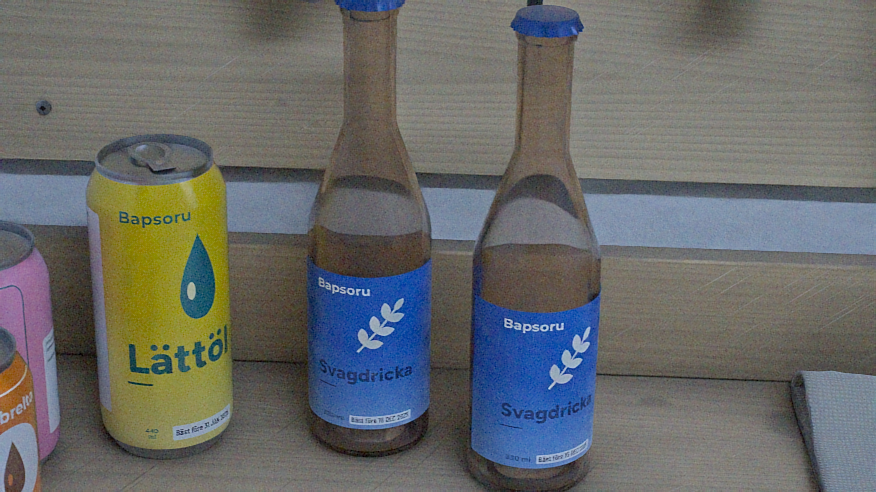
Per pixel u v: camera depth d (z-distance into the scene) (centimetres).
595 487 84.8
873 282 92.0
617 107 89.6
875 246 93.5
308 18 88.5
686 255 92.6
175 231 80.9
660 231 93.8
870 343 93.4
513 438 82.2
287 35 88.9
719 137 90.0
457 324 94.2
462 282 93.2
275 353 95.4
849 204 92.6
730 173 90.8
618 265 92.3
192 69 89.9
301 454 87.1
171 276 81.7
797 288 92.3
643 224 93.7
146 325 82.6
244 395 92.4
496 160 91.1
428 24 88.3
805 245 93.7
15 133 91.8
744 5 87.1
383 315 83.3
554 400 81.4
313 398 86.9
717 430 89.9
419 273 83.7
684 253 92.8
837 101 88.9
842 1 86.8
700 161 90.6
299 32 88.8
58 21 89.2
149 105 90.8
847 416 88.5
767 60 88.2
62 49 89.8
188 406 84.7
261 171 93.5
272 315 94.5
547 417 81.7
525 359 80.4
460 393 93.0
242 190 94.0
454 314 93.9
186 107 90.8
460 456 87.2
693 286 92.6
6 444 71.4
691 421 90.7
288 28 88.8
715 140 90.1
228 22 88.8
